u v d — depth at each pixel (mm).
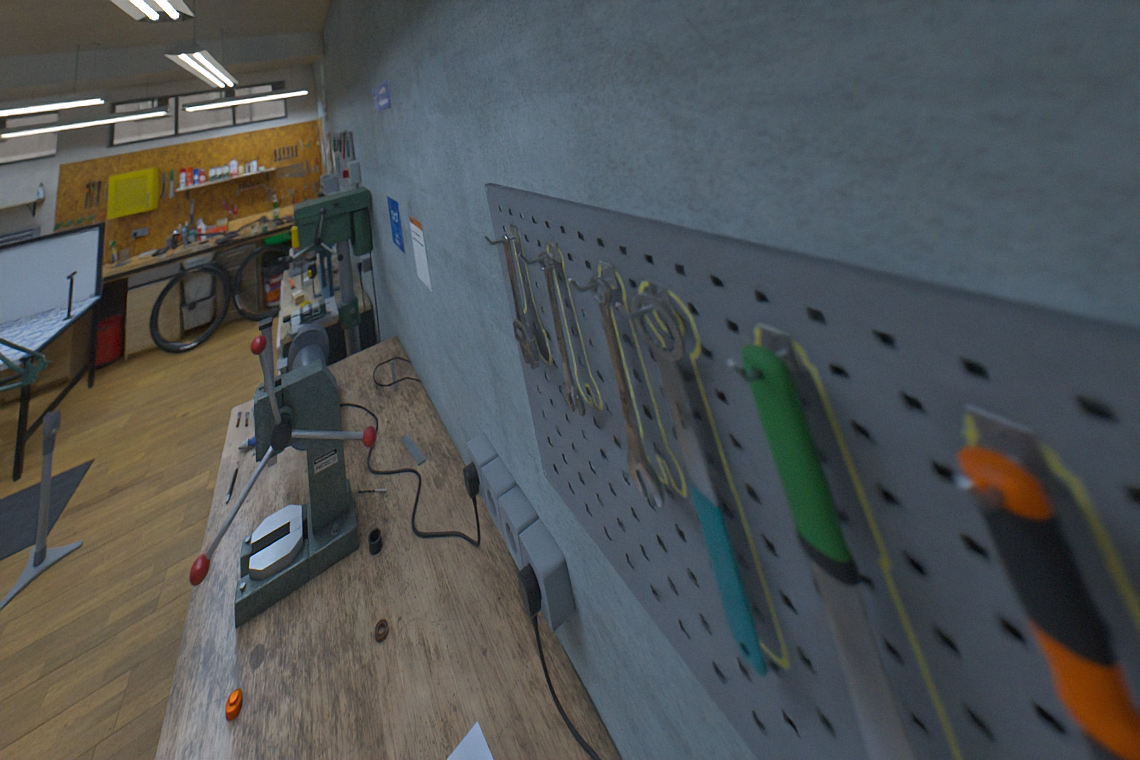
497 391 813
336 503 895
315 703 631
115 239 4337
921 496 239
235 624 752
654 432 425
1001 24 211
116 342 3682
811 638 298
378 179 1832
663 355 384
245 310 3856
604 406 496
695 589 390
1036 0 200
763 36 317
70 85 3208
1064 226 197
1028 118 205
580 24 514
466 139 875
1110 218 185
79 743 1206
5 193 4131
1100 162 187
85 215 4311
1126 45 179
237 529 949
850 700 277
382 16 1540
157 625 1485
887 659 258
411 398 1282
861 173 267
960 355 221
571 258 562
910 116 244
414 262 1345
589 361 517
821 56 284
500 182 743
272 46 3778
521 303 628
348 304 1849
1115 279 185
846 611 250
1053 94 197
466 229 908
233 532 944
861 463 265
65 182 4341
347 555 845
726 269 342
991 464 194
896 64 249
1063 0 193
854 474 268
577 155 536
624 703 517
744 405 335
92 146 4538
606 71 477
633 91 442
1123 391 177
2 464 2531
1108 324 184
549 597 598
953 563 228
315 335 1456
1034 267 206
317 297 2439
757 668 313
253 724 620
